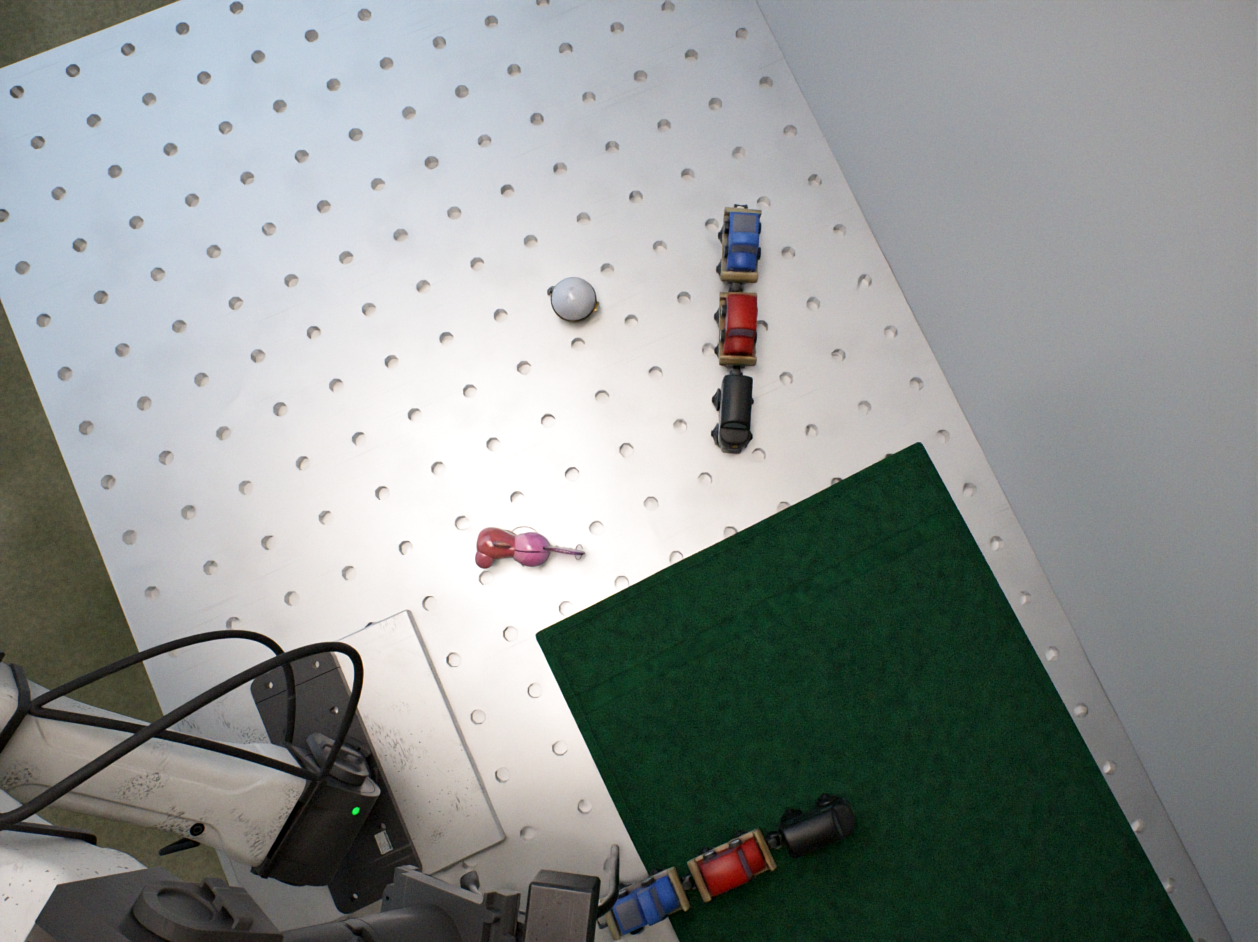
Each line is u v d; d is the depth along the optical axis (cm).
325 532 82.5
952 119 67.0
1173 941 79.5
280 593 81.7
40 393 83.4
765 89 89.0
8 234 85.2
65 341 84.1
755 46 89.6
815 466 84.4
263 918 40.2
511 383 84.7
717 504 83.8
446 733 79.2
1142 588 69.6
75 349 84.0
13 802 42.7
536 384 84.7
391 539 82.6
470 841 78.1
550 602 82.2
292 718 67.5
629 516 83.4
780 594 82.4
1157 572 66.8
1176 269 52.4
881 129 77.4
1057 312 64.8
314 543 82.4
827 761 80.7
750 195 87.6
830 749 80.8
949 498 84.0
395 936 45.9
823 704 81.3
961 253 73.7
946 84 65.9
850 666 81.8
